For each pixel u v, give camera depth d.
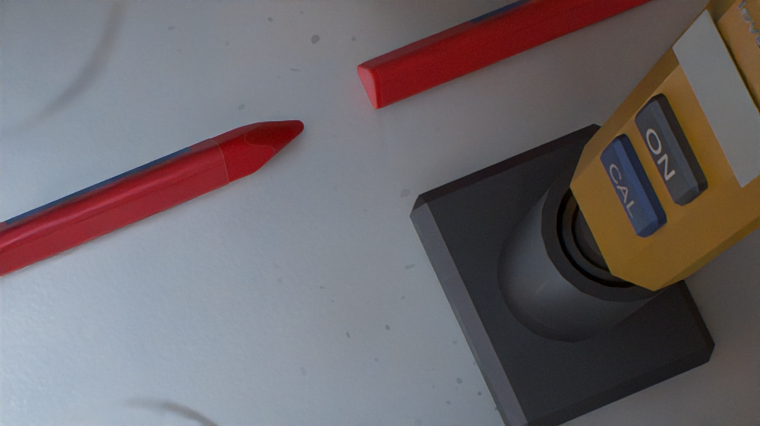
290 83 0.375
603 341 0.355
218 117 0.374
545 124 0.374
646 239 0.283
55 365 0.364
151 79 0.375
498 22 0.367
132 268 0.368
